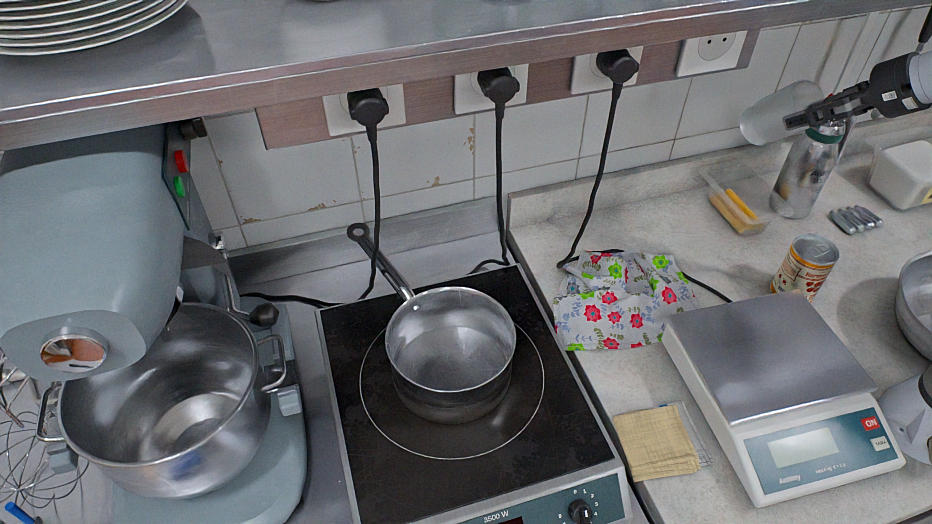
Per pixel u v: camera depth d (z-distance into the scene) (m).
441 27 0.592
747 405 0.831
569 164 1.149
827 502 0.810
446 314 0.872
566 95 0.721
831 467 0.806
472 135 1.035
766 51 1.102
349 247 1.096
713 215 1.213
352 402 0.809
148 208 0.547
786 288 1.031
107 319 0.490
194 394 0.855
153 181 0.574
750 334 0.915
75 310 0.475
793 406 0.829
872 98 0.786
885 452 0.820
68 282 0.482
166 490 0.678
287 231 1.057
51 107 0.506
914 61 0.750
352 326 0.897
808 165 1.115
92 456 0.629
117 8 0.525
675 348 0.936
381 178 1.040
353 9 0.622
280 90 0.559
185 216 0.628
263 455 0.822
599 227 1.189
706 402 0.871
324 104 0.627
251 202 0.994
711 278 1.095
